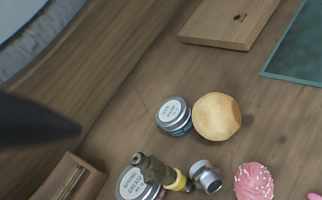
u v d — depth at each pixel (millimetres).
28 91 302
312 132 251
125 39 367
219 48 347
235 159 268
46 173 341
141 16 374
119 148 333
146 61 393
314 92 268
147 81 371
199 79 335
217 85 320
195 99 323
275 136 263
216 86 320
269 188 212
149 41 400
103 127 363
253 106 288
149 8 380
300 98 271
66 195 313
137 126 339
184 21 403
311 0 324
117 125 354
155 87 359
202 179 242
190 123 295
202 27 352
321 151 240
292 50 299
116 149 335
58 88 320
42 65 304
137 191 259
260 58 314
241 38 315
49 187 328
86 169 324
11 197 324
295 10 328
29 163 323
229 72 322
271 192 219
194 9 408
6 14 299
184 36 358
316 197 215
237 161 266
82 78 338
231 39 321
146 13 379
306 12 317
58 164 329
